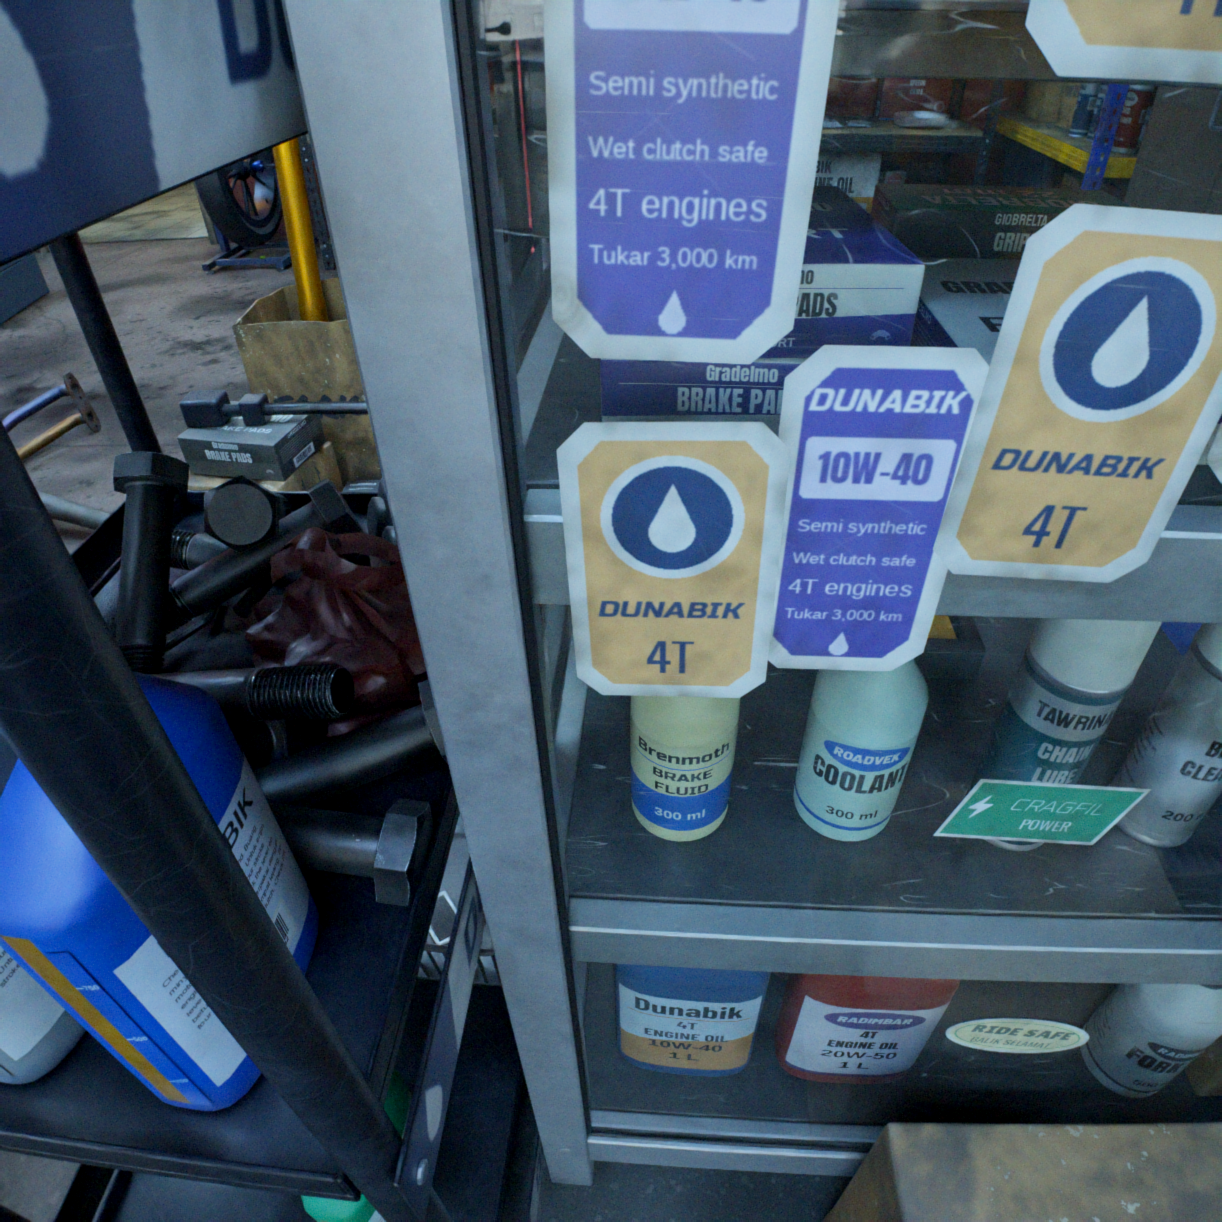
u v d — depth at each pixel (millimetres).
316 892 443
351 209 194
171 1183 680
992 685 564
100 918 259
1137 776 446
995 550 250
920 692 406
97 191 128
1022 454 229
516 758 321
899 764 424
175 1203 667
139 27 134
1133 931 417
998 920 426
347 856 414
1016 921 425
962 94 2871
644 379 277
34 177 114
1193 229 186
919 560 255
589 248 202
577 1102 562
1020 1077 641
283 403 1348
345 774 456
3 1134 325
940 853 458
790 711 550
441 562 261
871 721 401
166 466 558
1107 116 2068
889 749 412
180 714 302
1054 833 338
